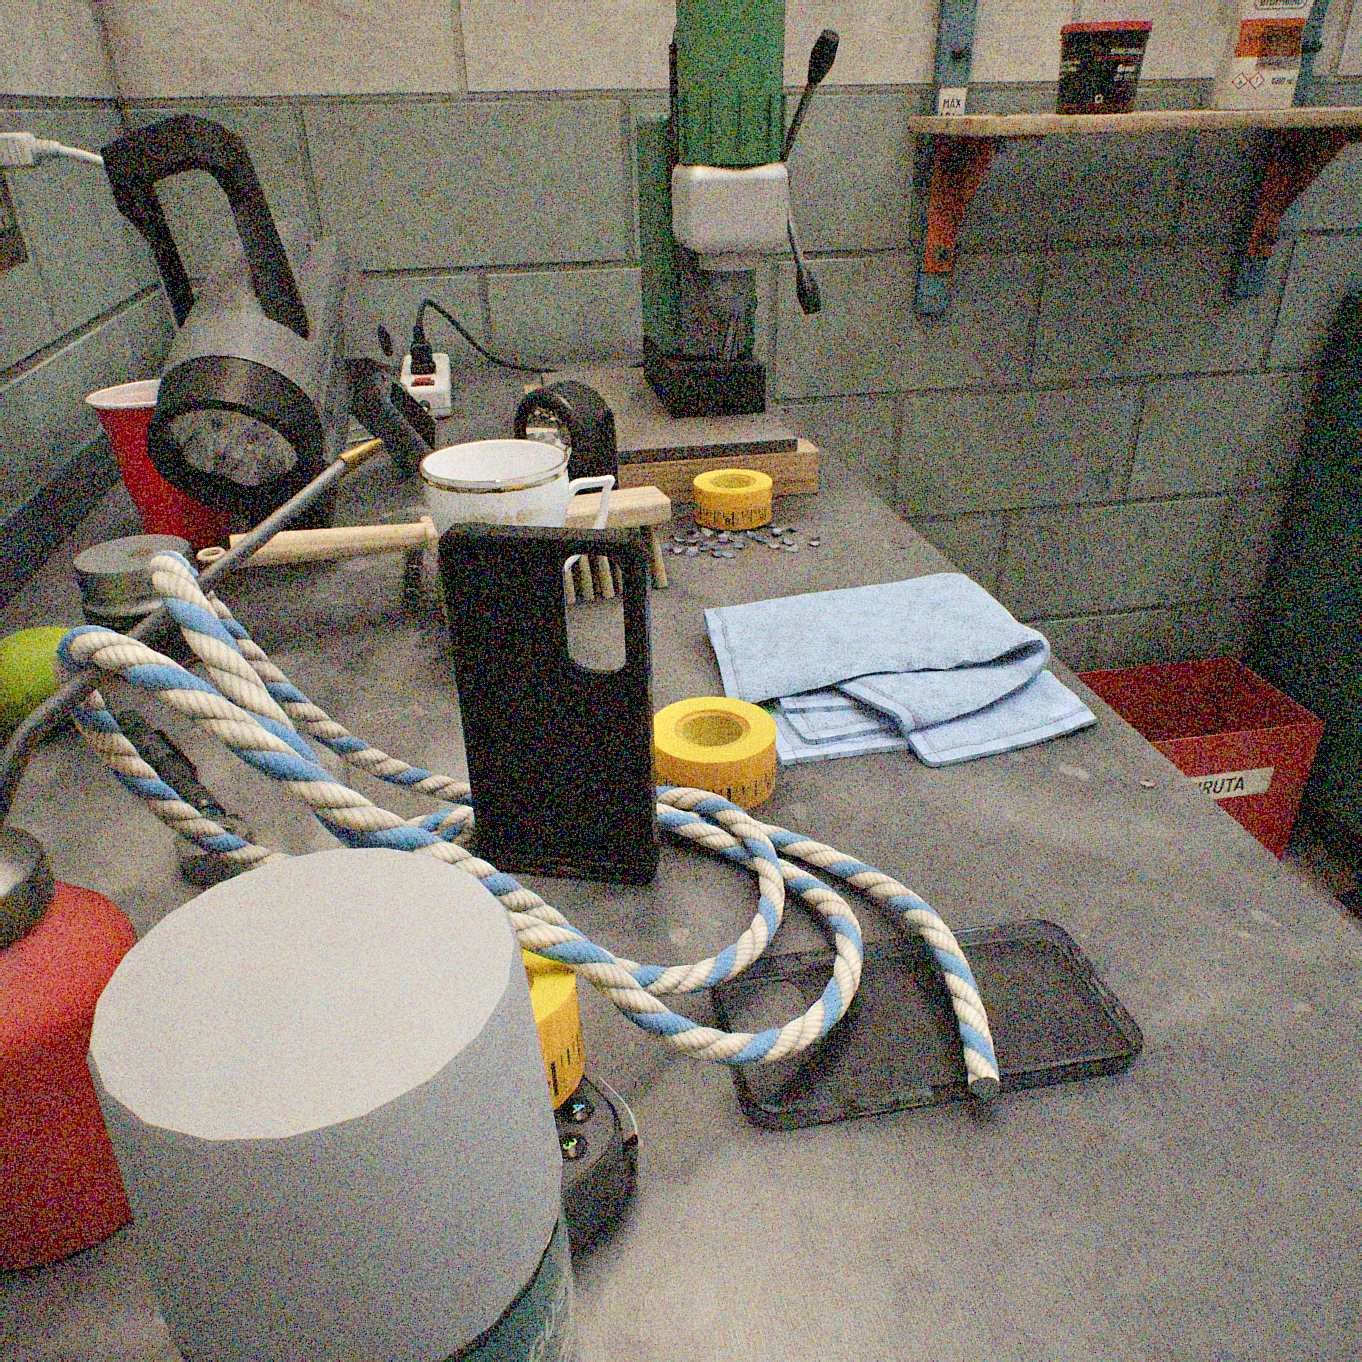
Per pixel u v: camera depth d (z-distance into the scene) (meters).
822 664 0.605
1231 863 0.485
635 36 1.316
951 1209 0.336
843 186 1.442
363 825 0.296
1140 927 0.449
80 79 1.132
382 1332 0.145
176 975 0.151
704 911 0.463
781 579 0.784
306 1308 0.140
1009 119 1.194
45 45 1.042
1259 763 1.726
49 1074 0.300
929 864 0.488
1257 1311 0.306
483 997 0.146
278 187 1.322
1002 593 1.791
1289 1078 0.379
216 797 0.547
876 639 0.622
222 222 1.329
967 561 1.750
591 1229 0.321
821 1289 0.314
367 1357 0.146
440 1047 0.138
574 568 0.767
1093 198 1.511
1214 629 1.908
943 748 0.565
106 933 0.322
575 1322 0.200
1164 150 1.498
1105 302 1.586
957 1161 0.352
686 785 0.520
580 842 0.484
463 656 0.443
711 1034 0.352
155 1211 0.138
